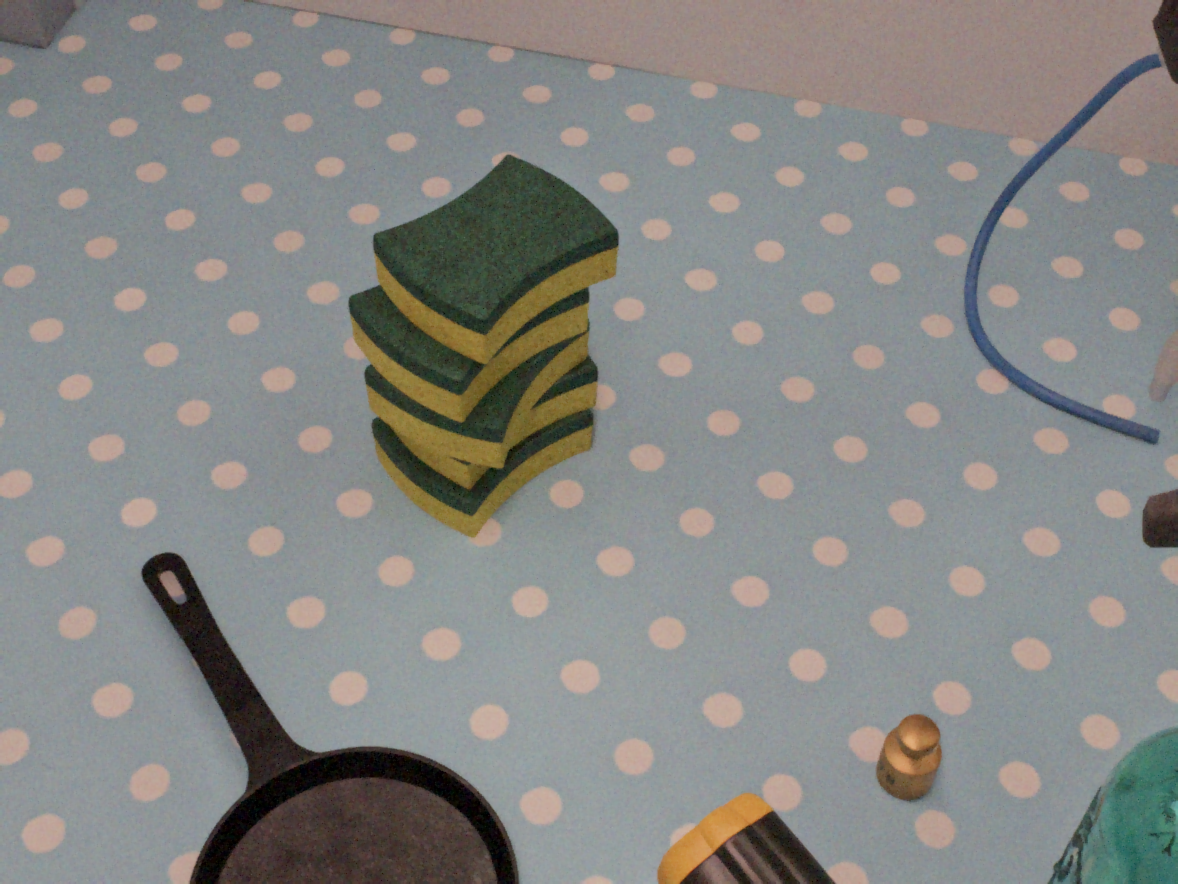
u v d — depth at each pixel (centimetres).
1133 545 73.9
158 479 75.1
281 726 65.3
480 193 68.4
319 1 98.0
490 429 67.1
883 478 76.1
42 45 95.6
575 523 74.0
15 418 77.3
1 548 72.4
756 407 78.8
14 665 68.5
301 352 80.5
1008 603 71.7
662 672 69.0
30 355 80.0
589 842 63.9
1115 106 89.3
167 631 69.8
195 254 84.9
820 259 85.7
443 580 71.8
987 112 91.8
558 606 71.1
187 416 77.6
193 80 94.3
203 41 96.7
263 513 74.0
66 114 92.0
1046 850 64.1
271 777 63.8
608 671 69.0
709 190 89.0
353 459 76.2
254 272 84.1
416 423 68.7
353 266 84.6
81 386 78.7
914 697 68.5
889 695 68.5
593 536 73.6
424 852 63.2
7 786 64.8
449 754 66.2
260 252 85.1
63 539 72.8
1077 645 70.3
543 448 74.5
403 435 72.8
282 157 90.0
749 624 70.7
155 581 69.8
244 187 88.3
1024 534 74.2
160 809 64.4
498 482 72.9
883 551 73.4
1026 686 68.9
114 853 63.1
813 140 92.0
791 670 69.2
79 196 87.6
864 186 89.6
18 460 75.7
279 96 93.5
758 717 67.7
